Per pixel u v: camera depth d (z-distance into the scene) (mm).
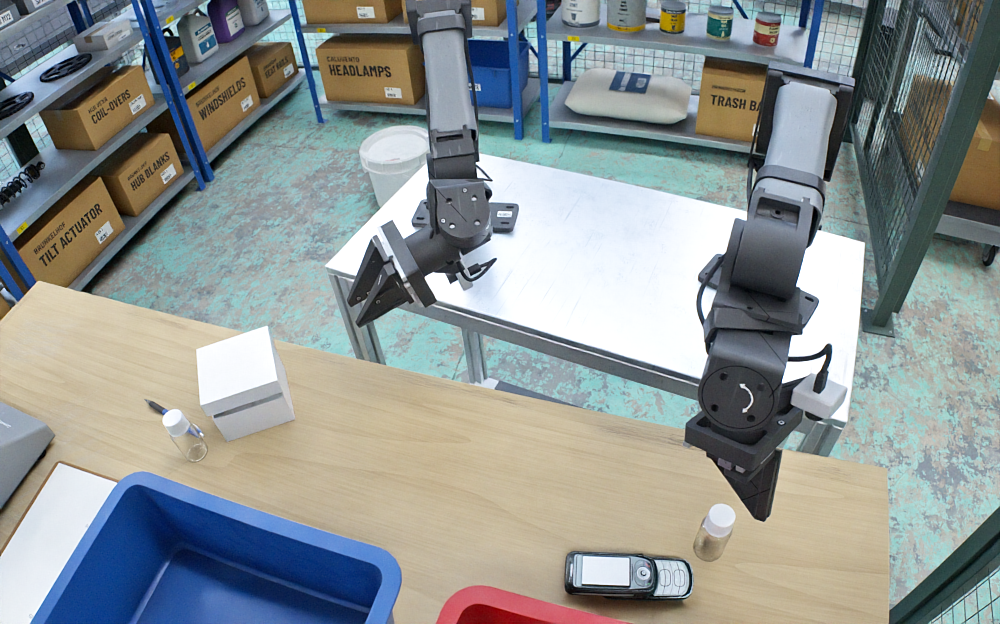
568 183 1229
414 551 714
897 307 2034
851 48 3779
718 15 2431
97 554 607
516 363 2088
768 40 2431
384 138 2696
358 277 828
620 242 1095
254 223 2748
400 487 774
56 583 566
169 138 2757
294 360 932
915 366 1947
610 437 805
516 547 710
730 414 469
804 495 722
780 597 639
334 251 2560
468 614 556
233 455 819
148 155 2656
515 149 3007
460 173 793
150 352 964
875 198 2470
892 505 1616
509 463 789
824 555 666
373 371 908
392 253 785
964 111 1473
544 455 794
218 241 2679
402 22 2864
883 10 2431
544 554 702
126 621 643
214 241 2681
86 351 976
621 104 2817
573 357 976
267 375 799
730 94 2604
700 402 476
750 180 646
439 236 788
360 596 648
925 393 1868
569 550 703
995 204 2184
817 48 3768
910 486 1649
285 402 828
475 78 2968
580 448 797
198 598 674
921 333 2044
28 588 676
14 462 766
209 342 971
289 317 2310
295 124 3381
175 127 2932
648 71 3547
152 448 832
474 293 1030
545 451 798
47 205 2149
